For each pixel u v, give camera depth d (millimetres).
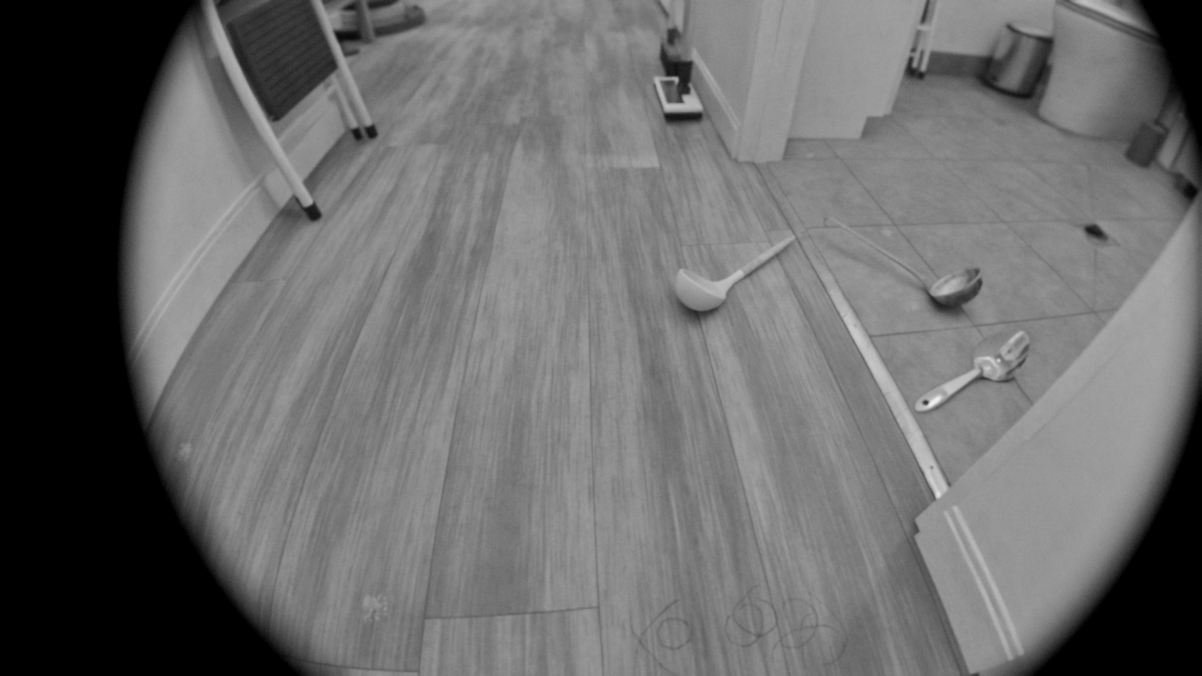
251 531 473
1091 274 923
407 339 710
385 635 419
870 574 493
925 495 563
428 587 460
